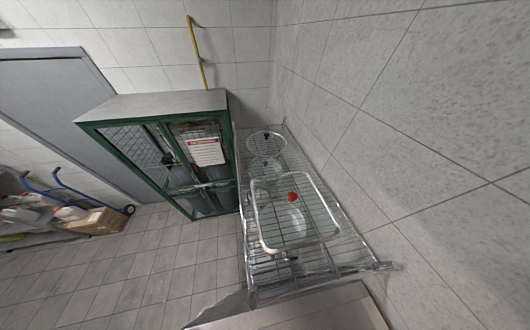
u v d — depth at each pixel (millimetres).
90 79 965
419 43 257
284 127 975
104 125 783
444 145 244
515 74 175
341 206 533
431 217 275
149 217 2152
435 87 245
